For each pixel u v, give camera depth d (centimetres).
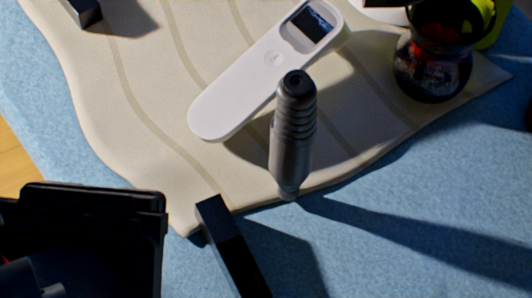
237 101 77.5
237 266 72.1
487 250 75.6
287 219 76.3
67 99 80.8
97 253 44.3
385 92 81.9
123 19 84.5
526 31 85.4
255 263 72.3
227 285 73.7
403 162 79.0
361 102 81.4
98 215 44.7
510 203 77.6
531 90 82.6
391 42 84.3
